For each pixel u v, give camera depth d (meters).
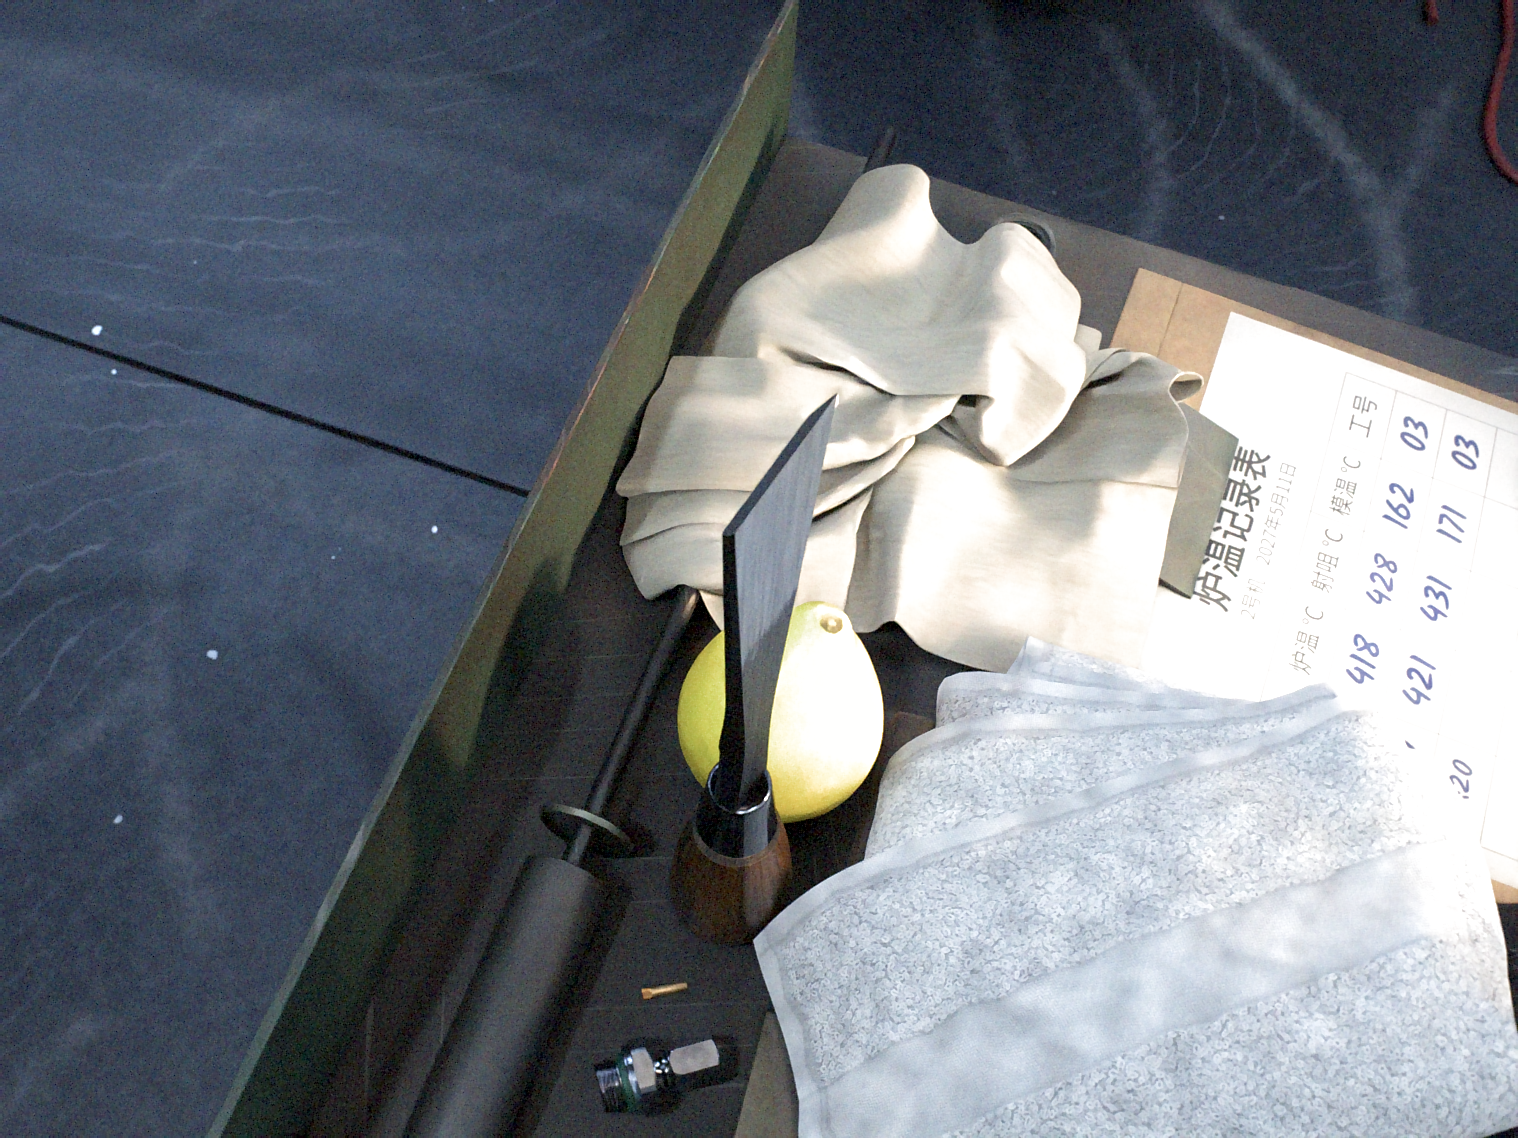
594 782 0.521
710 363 0.606
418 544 1.508
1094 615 0.575
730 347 0.609
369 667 1.439
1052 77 1.879
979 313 0.603
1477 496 0.615
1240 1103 0.404
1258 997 0.419
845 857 0.531
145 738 1.392
